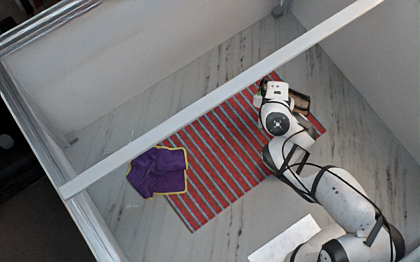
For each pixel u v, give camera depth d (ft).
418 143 6.781
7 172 8.061
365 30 6.404
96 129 7.311
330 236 5.503
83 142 7.252
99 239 4.268
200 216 6.876
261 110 5.453
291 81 7.497
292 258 5.478
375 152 7.132
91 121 7.310
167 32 6.555
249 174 7.049
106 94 6.933
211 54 7.659
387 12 5.824
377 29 6.172
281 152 5.249
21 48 4.946
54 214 9.299
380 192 6.952
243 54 7.650
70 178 4.409
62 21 4.997
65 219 9.267
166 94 7.465
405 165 7.066
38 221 9.264
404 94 6.434
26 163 8.135
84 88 6.481
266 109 5.196
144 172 7.072
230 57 7.638
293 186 4.941
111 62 6.357
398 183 6.987
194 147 7.186
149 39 6.439
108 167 4.380
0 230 9.224
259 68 4.652
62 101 6.427
